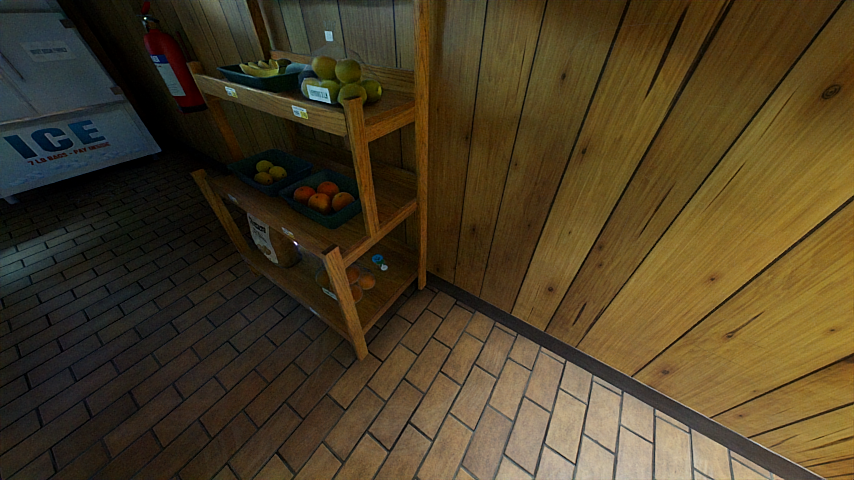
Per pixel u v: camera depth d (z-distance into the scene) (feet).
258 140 5.287
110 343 3.724
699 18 1.490
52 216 5.879
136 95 8.316
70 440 2.903
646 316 2.622
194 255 5.018
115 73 8.075
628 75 1.777
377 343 3.756
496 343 3.770
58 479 2.667
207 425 3.016
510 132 2.415
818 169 1.537
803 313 1.924
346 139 2.111
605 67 1.820
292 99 2.250
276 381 3.370
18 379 3.363
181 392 3.267
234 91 2.692
